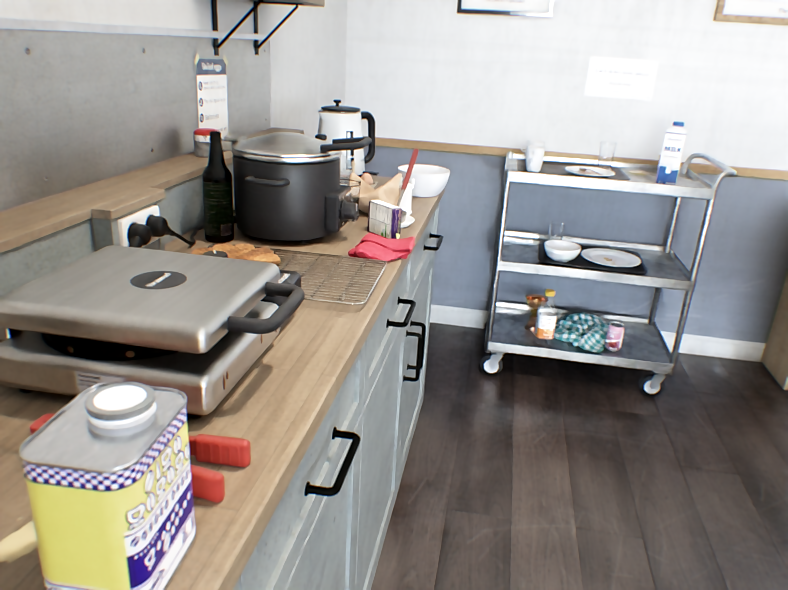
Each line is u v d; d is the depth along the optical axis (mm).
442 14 2786
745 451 2357
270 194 1297
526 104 2856
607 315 3061
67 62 1114
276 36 2060
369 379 1177
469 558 1786
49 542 454
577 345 2766
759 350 3052
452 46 2824
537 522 1938
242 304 760
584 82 2784
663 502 2060
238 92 1816
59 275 785
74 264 824
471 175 3007
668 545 1879
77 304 707
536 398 2630
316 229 1352
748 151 2769
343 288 1142
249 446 648
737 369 2986
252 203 1317
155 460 466
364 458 1221
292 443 698
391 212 1410
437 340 3094
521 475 2148
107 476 427
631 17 2667
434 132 2967
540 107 2850
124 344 714
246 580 622
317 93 2557
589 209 2969
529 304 2850
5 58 978
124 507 440
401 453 1844
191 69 1540
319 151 1308
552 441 2346
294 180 1290
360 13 2841
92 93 1189
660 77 2727
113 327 685
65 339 721
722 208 2868
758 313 3004
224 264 857
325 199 1343
